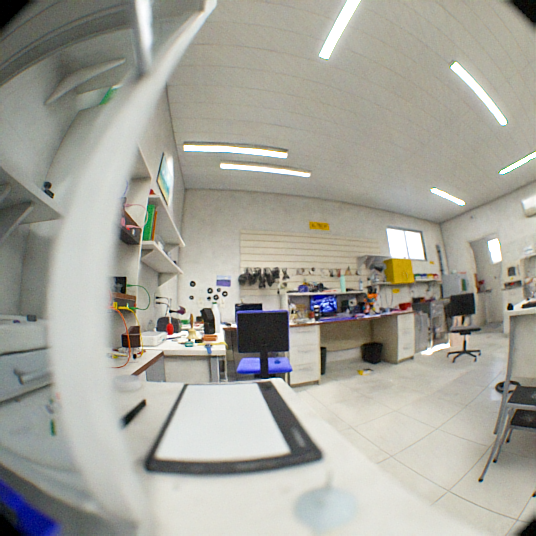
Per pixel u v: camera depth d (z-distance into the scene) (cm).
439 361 223.9
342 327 306.3
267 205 320.8
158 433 16.4
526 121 78.5
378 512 6.7
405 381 190.1
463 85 90.7
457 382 146.7
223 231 297.7
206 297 276.7
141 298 136.0
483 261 415.5
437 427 92.3
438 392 141.8
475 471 38.8
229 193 310.0
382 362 279.1
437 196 305.7
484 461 41.0
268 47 100.5
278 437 17.4
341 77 125.0
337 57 105.6
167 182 188.0
